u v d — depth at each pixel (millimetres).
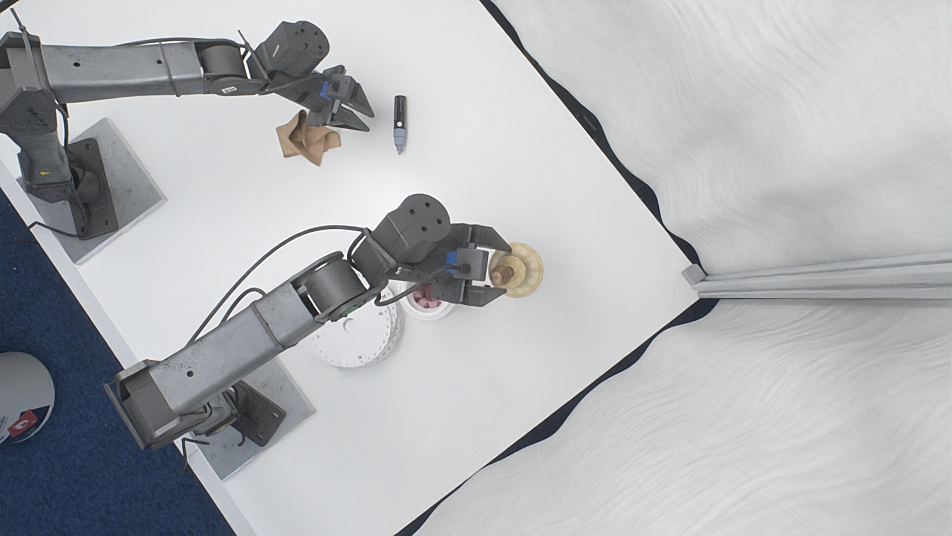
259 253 1024
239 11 1070
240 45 784
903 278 479
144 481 1857
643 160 932
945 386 374
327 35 1062
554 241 1014
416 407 991
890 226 522
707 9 553
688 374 750
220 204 1034
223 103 1053
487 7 1992
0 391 1692
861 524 331
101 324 1020
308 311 572
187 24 1070
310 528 975
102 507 1852
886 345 489
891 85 421
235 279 1020
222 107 1052
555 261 1011
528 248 783
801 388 502
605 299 1002
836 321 613
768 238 743
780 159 591
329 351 944
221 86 752
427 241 572
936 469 329
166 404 562
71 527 1848
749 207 708
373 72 1052
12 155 1052
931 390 379
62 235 1017
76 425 1880
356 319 948
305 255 1022
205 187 1038
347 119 878
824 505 364
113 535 1842
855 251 589
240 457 972
